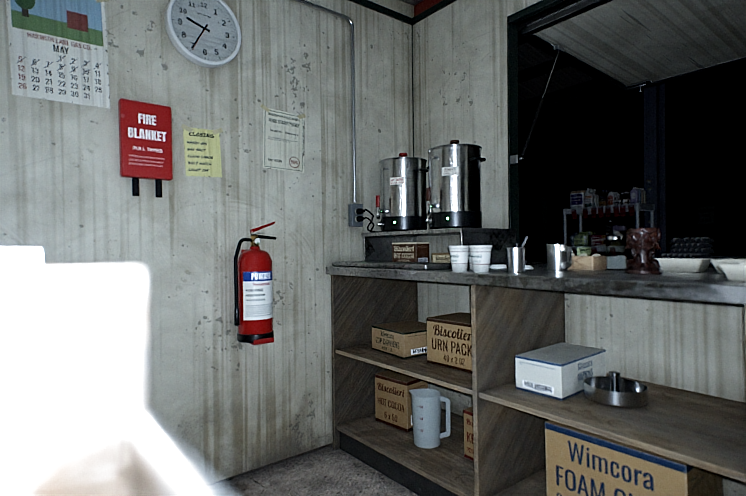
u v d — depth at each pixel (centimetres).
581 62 250.5
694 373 163.2
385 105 258.7
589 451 146.0
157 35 185.9
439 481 178.6
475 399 163.2
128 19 179.7
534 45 852.4
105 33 174.8
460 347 190.6
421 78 266.1
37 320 24.3
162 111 182.7
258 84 212.0
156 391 184.2
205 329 196.1
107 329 26.2
